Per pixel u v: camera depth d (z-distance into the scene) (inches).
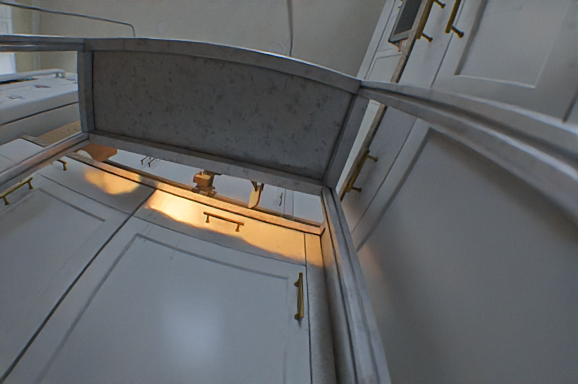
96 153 33.61
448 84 11.45
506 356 4.23
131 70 18.17
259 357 13.41
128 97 19.71
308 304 19.01
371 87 15.47
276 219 28.43
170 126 21.74
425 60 14.37
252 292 18.54
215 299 16.60
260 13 66.64
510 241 6.04
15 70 48.58
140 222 19.94
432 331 8.22
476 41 9.09
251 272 20.52
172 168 51.61
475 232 8.01
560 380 2.28
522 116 3.67
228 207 27.20
